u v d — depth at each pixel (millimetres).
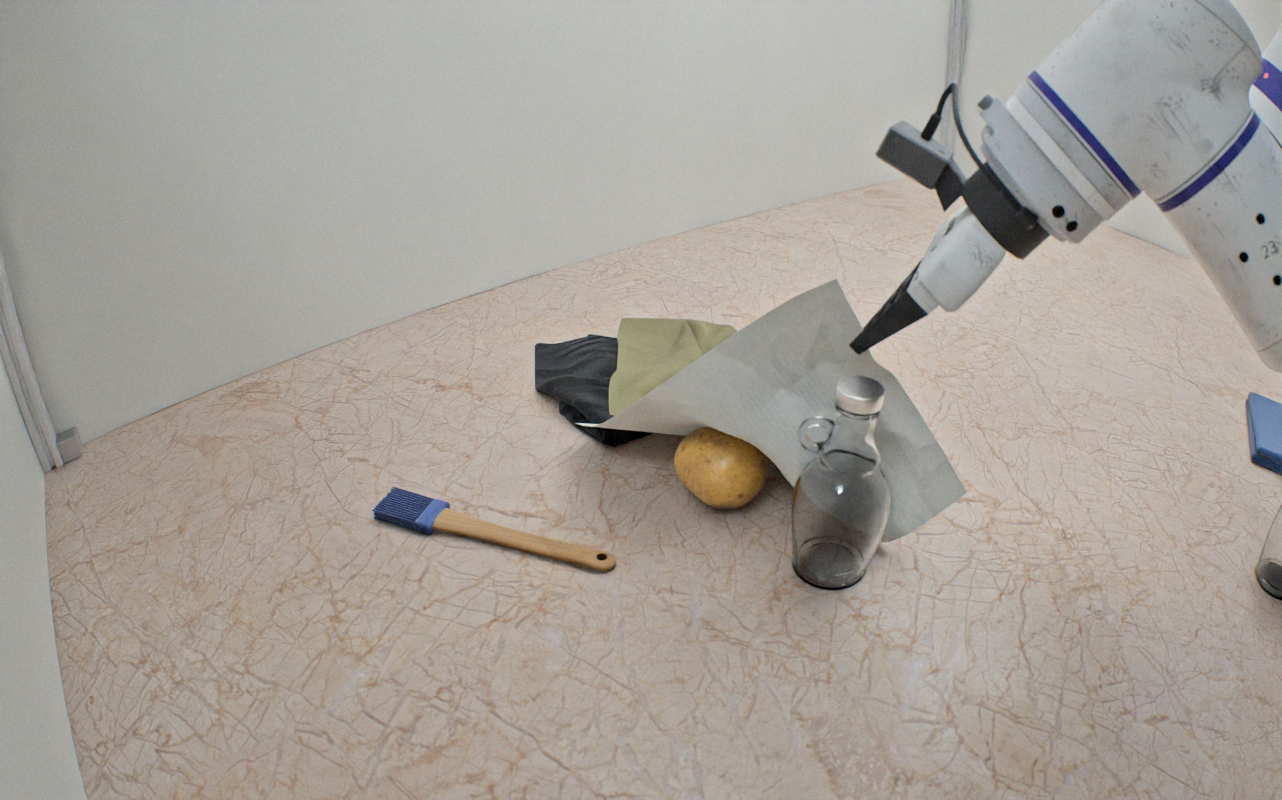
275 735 400
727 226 1254
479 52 846
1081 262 1209
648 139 1091
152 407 721
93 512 567
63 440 621
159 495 600
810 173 1385
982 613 513
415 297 934
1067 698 434
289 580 526
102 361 655
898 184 1572
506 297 988
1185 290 1139
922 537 590
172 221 664
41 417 590
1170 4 290
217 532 565
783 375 544
